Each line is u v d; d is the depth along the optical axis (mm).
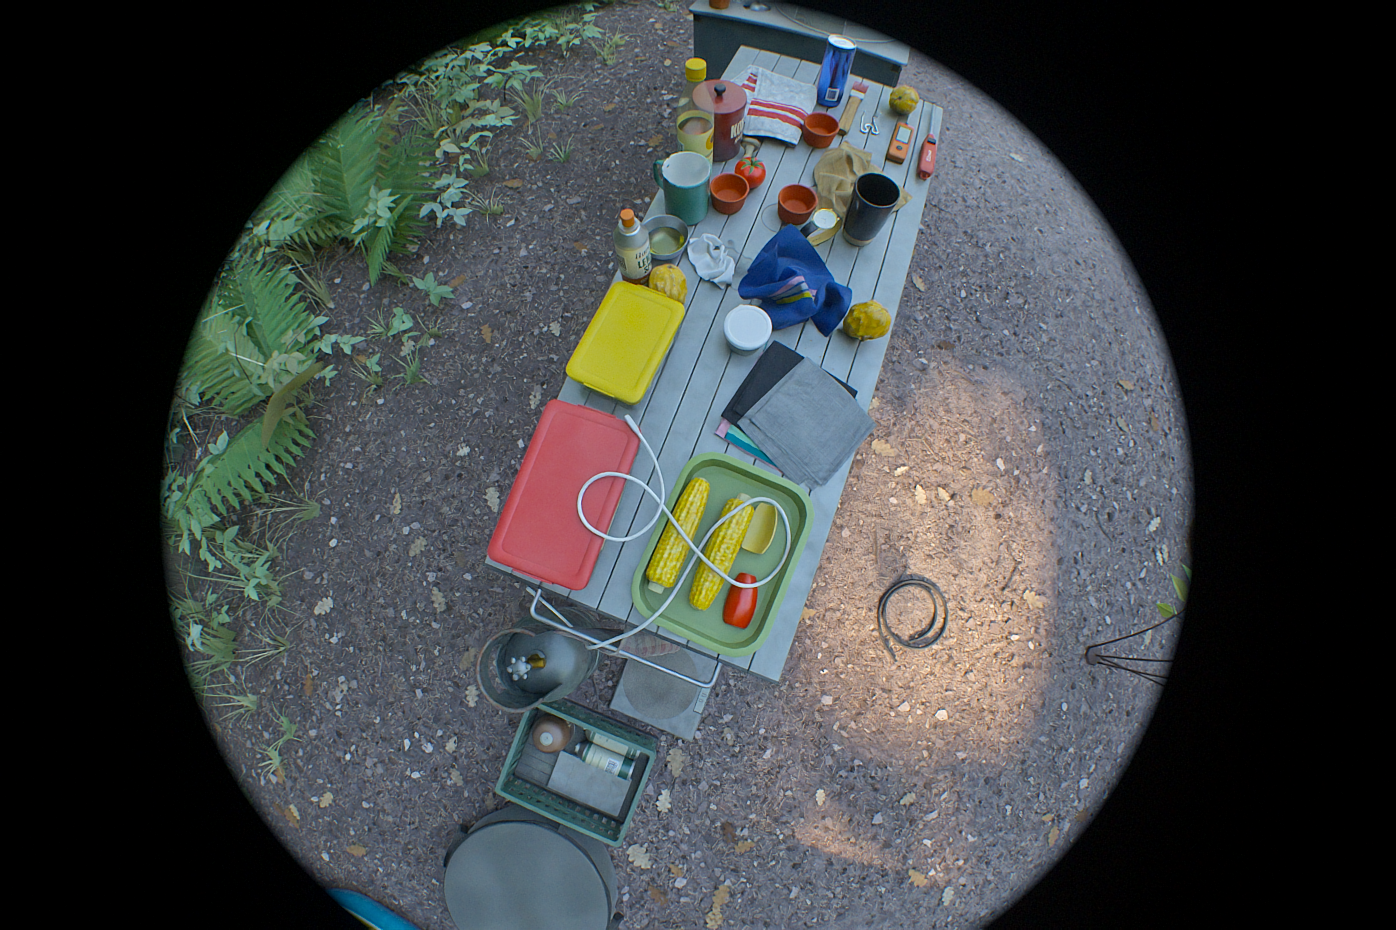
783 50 924
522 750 1371
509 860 1189
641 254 650
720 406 711
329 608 1468
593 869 1182
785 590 632
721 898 1286
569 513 624
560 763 1355
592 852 1230
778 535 671
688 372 722
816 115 775
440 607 1460
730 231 766
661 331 672
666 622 629
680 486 661
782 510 664
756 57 854
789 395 692
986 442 1507
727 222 769
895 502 1480
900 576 1440
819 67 842
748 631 647
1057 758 1318
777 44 912
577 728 1384
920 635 1405
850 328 692
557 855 1191
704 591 622
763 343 685
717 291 746
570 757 1357
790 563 638
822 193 749
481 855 1198
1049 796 1296
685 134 678
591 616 1337
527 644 1074
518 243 1691
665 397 716
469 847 1197
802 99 779
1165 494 1453
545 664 997
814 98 787
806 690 1387
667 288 688
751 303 742
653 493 646
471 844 1198
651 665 668
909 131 782
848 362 718
